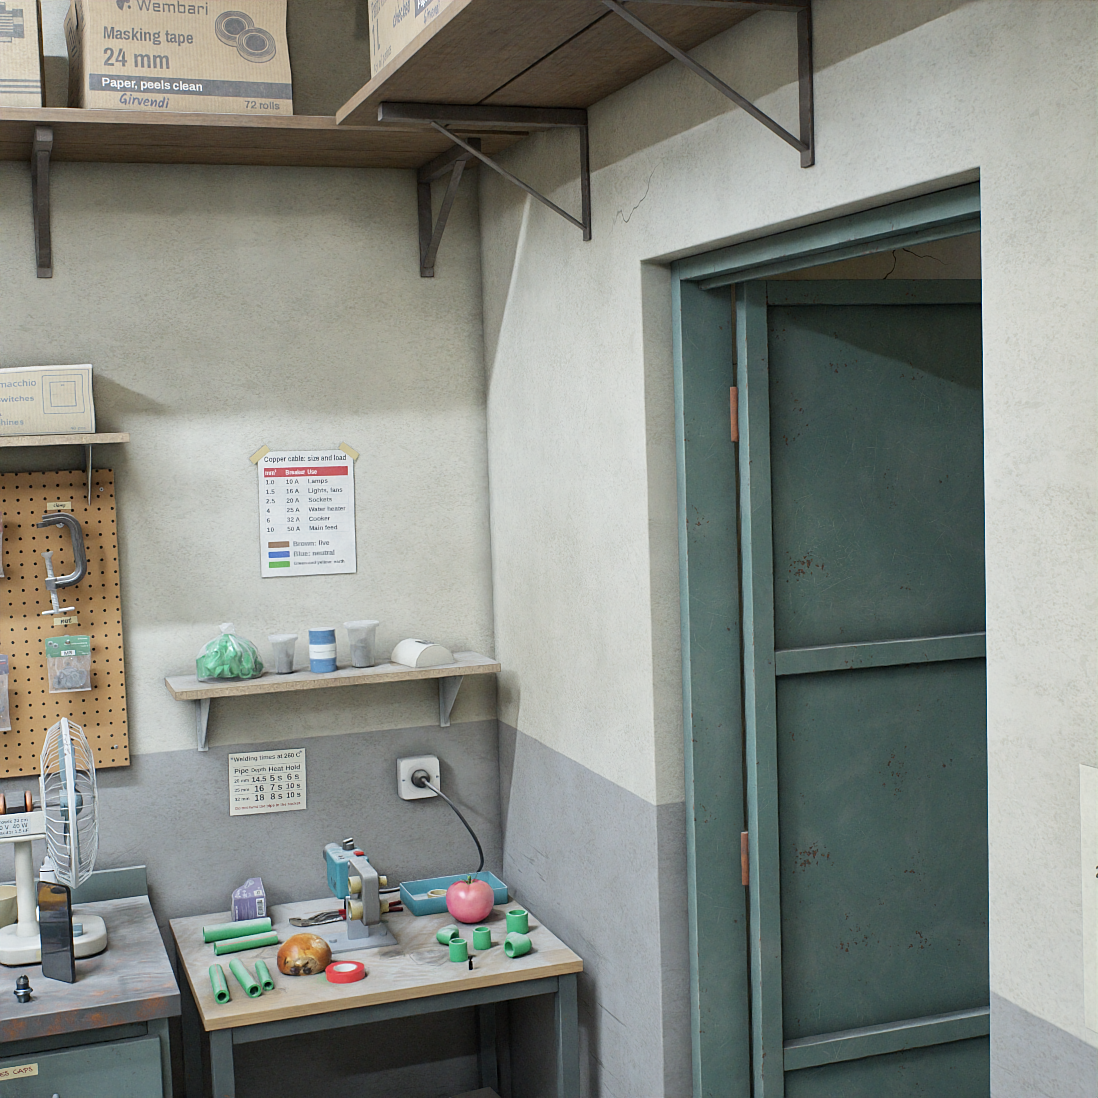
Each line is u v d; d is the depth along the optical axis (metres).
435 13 2.150
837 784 2.627
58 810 2.918
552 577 2.984
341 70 3.178
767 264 2.272
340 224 3.197
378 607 3.274
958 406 2.653
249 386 3.154
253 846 3.214
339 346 3.212
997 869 1.677
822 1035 2.641
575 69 2.368
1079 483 1.513
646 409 2.522
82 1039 2.547
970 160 1.649
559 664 2.975
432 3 2.164
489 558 3.351
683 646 2.557
